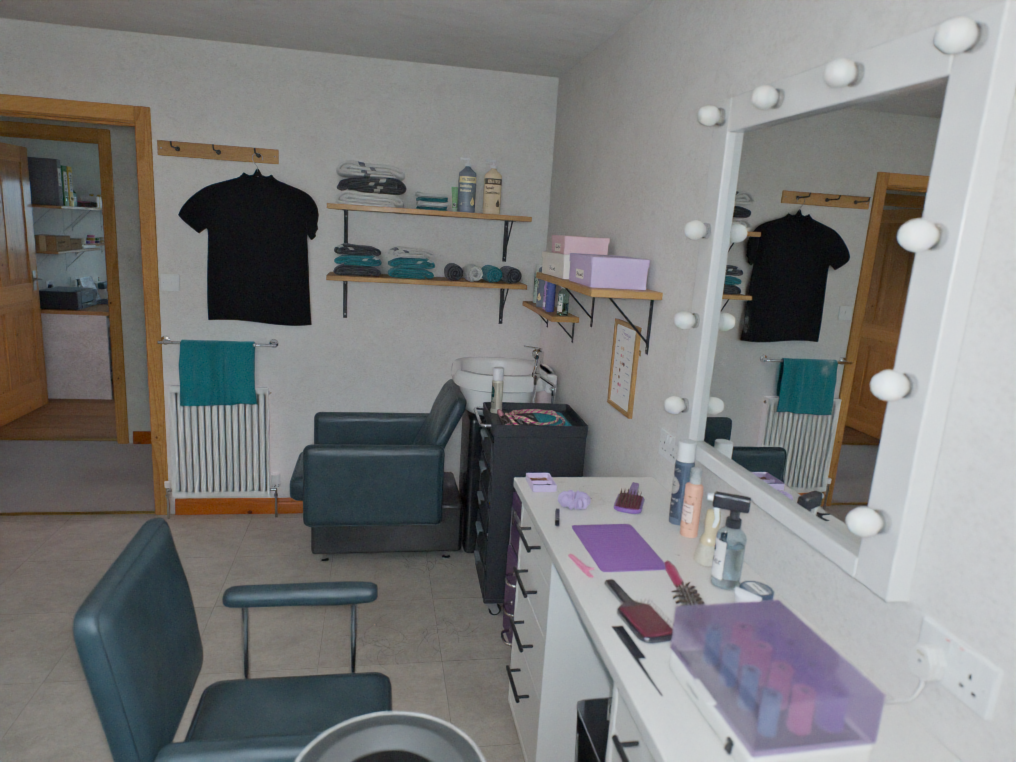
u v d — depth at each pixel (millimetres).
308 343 3692
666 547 1762
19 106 3200
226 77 3338
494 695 2463
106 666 1214
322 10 2708
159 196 3404
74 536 3443
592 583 1556
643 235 2415
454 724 2307
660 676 1239
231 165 3429
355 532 3305
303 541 3544
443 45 3116
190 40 3276
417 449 3196
